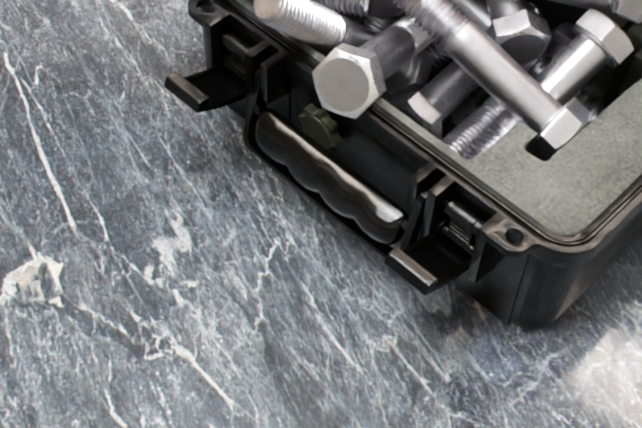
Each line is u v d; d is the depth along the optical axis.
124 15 0.616
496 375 0.497
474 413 0.485
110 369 0.489
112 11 0.617
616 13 0.515
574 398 0.492
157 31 0.610
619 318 0.517
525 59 0.529
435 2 0.496
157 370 0.490
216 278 0.519
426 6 0.496
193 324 0.504
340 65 0.469
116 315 0.505
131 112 0.575
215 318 0.507
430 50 0.570
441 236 0.487
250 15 0.519
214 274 0.521
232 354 0.497
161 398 0.482
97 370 0.489
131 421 0.476
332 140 0.510
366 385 0.491
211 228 0.536
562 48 0.567
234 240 0.532
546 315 0.496
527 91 0.494
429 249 0.478
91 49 0.600
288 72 0.511
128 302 0.510
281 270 0.524
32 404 0.478
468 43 0.495
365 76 0.466
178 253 0.526
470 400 0.489
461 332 0.509
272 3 0.482
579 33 0.516
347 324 0.508
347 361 0.497
